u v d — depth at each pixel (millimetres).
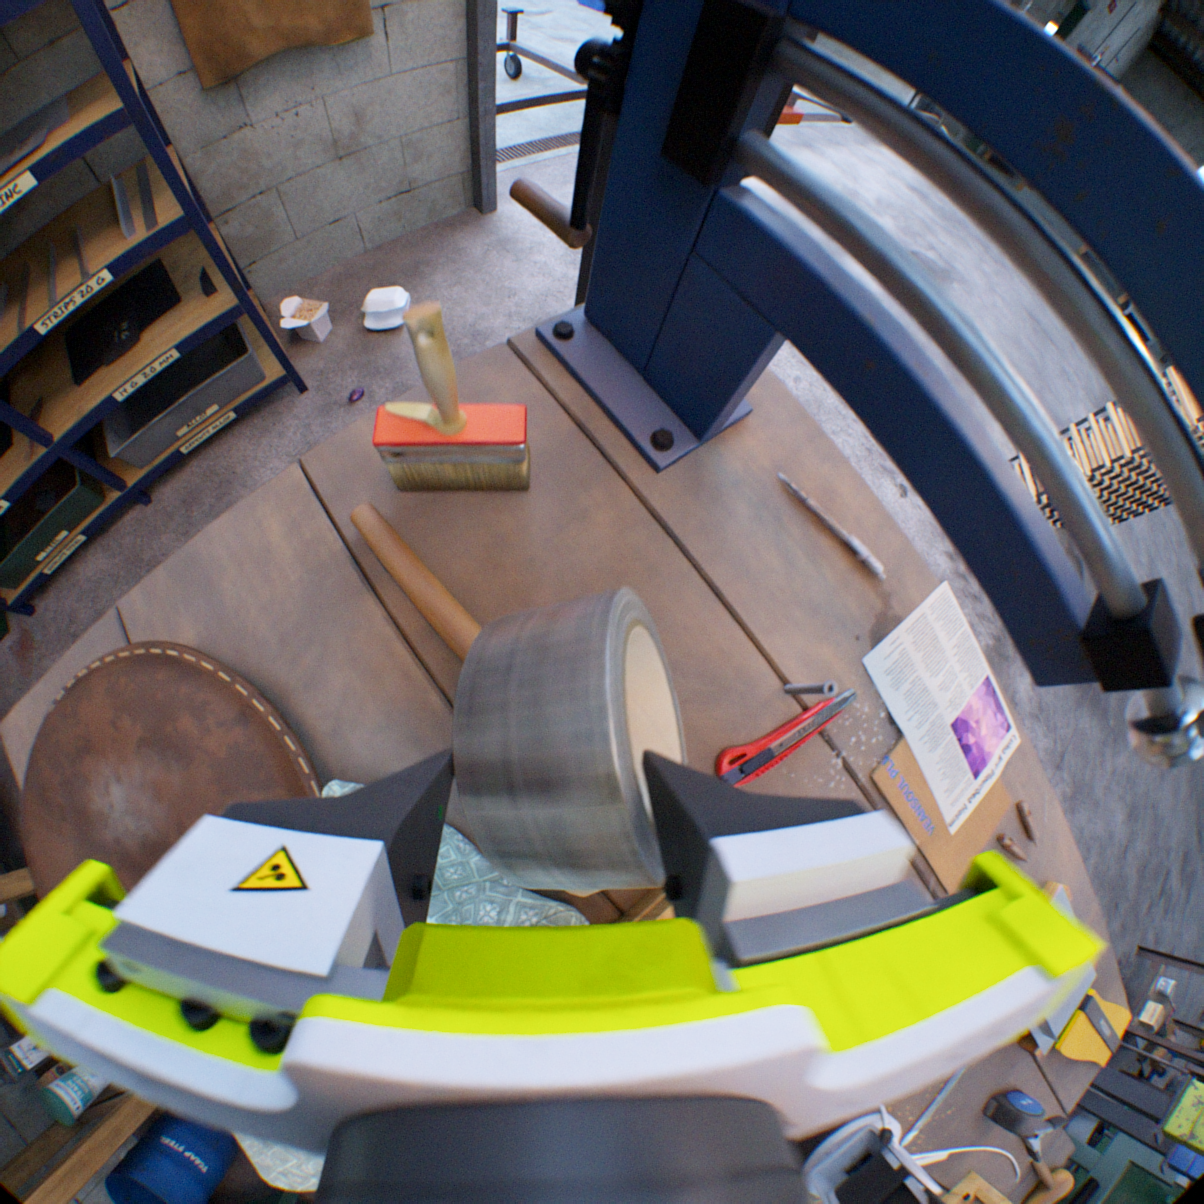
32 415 680
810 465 405
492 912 241
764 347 258
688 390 345
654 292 301
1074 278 104
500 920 236
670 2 130
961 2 61
